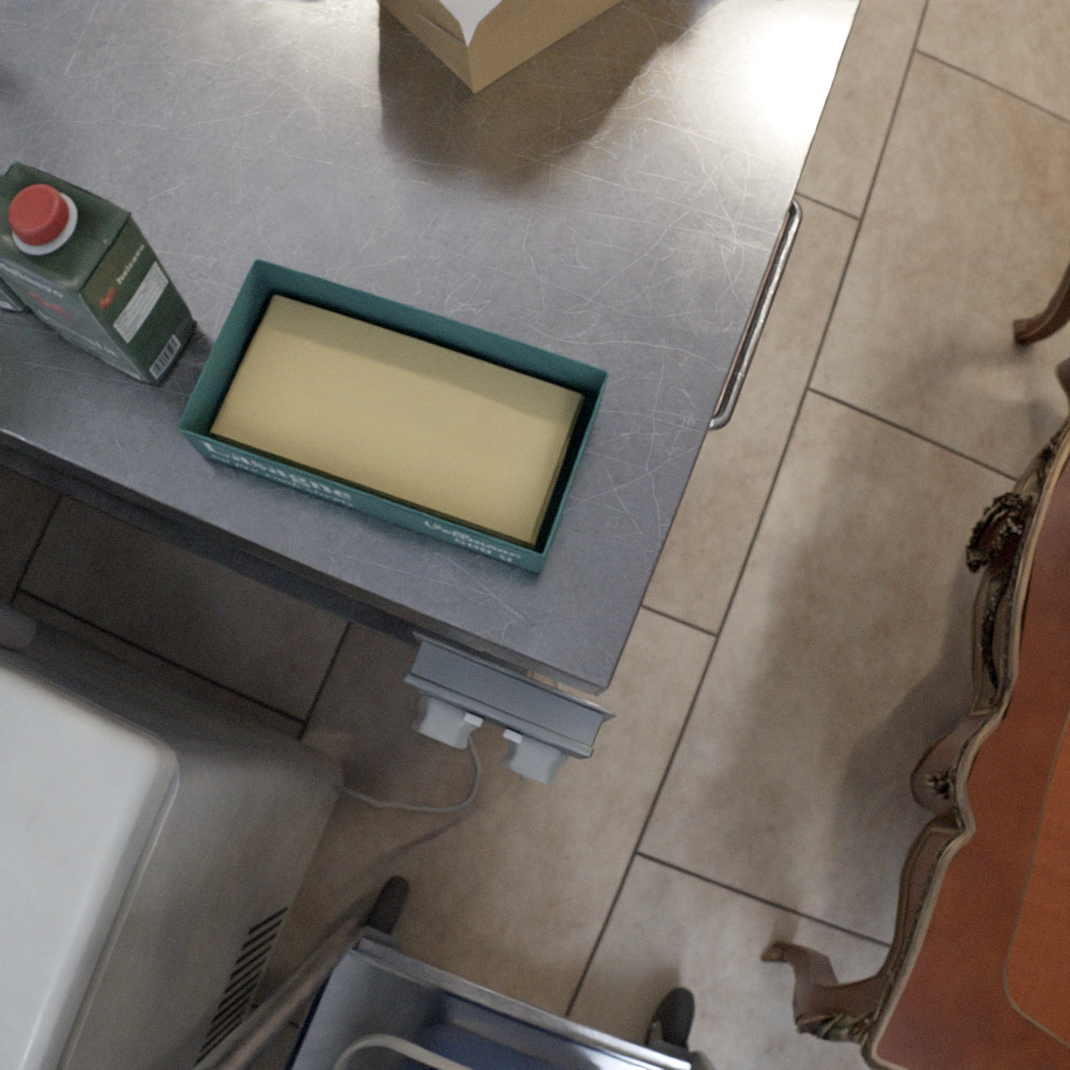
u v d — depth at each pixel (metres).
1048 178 1.625
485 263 0.572
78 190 0.443
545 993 1.330
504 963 1.337
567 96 0.597
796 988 1.136
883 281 1.566
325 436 0.528
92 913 0.543
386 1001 1.136
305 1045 1.121
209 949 0.885
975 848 0.898
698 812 1.388
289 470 0.502
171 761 0.593
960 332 1.553
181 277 0.565
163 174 0.580
